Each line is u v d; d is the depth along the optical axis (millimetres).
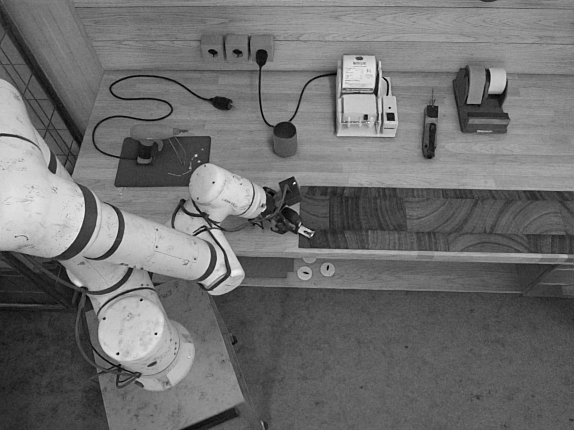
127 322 1146
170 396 1333
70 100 2036
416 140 1628
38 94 2013
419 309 2268
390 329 2226
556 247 1419
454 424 2021
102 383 1355
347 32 1636
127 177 1589
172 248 963
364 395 2090
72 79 1927
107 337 1130
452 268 2148
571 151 1588
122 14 1607
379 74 1597
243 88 1766
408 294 2305
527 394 2068
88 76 1909
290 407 2076
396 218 1483
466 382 2102
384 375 2128
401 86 1747
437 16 1563
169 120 1704
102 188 1574
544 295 1784
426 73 1774
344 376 2132
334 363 2161
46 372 2178
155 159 1620
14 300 2096
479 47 1664
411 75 1772
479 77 1590
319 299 2307
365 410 2061
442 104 1701
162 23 1634
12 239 661
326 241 1453
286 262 2178
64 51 1802
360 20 1591
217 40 1652
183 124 1693
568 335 2184
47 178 701
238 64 1782
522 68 1736
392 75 1774
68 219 718
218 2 1553
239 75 1798
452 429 2012
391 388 2101
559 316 2228
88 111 2093
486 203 1498
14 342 2249
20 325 2289
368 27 1614
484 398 2067
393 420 2038
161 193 1558
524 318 2230
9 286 2204
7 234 652
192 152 1629
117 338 1128
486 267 2145
